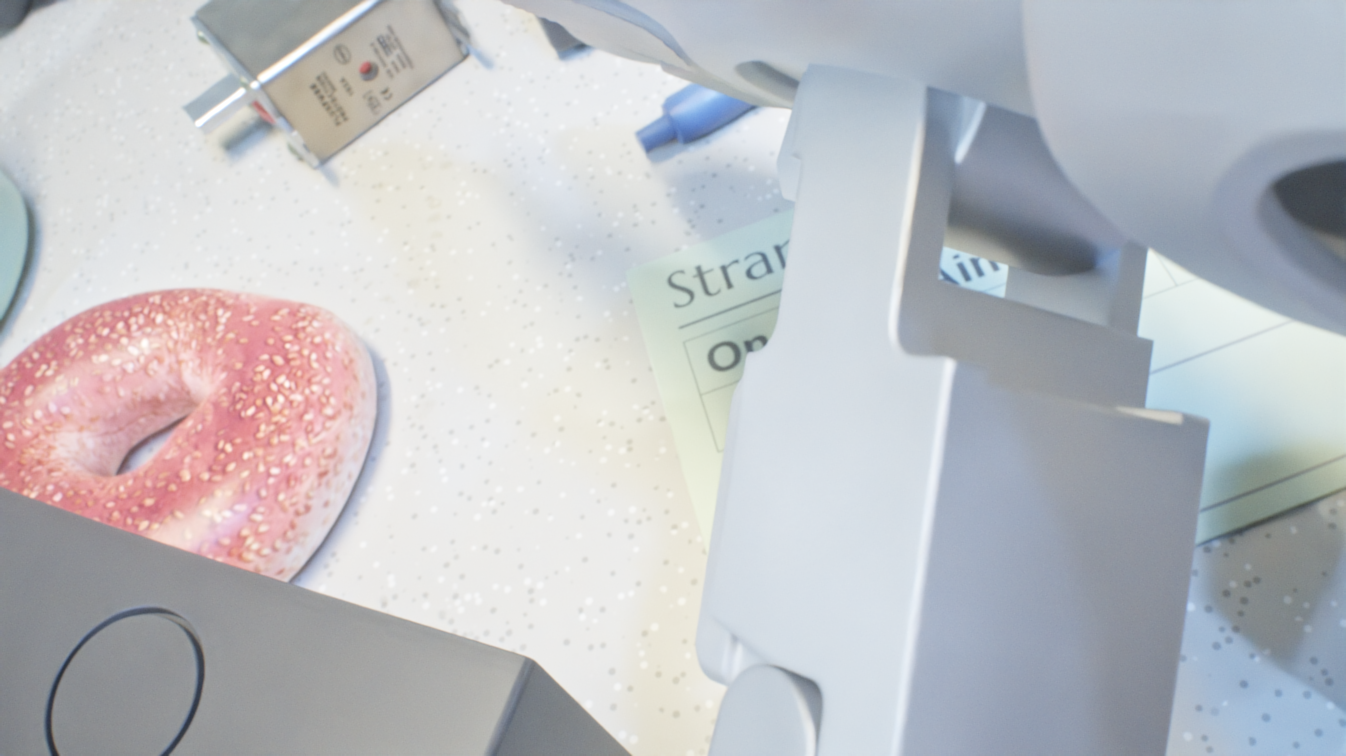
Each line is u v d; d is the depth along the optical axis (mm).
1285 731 170
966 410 70
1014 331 80
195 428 225
